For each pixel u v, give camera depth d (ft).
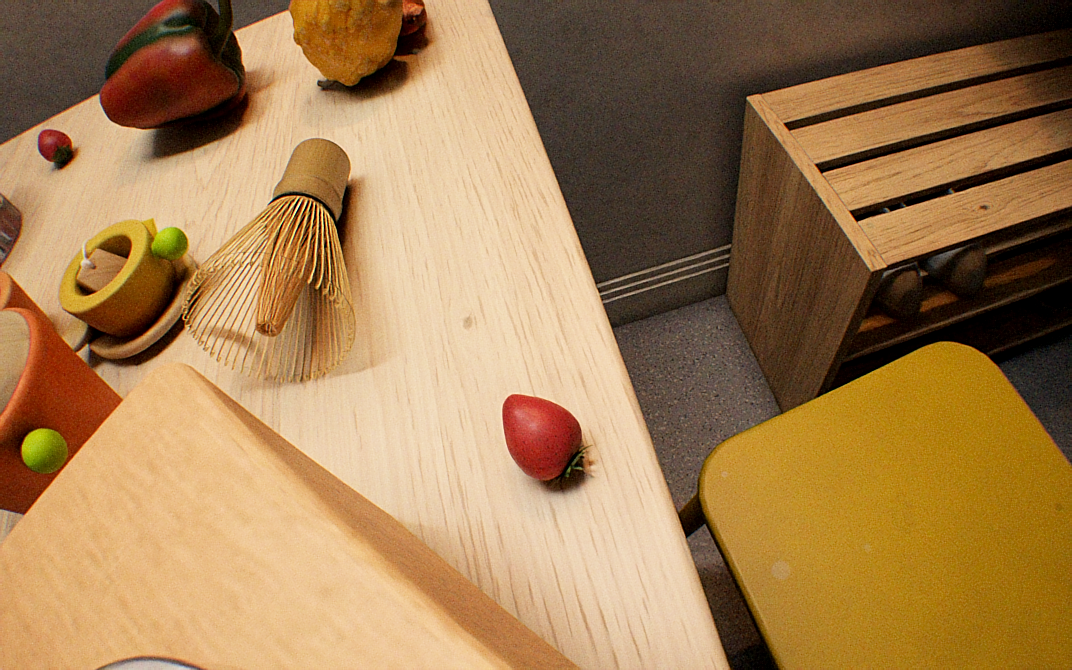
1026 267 2.412
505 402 0.606
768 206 2.523
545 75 2.186
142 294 0.799
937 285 2.454
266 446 0.308
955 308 2.380
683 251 3.257
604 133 2.478
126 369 0.836
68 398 0.610
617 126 2.462
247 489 0.290
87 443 0.326
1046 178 1.907
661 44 2.178
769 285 2.798
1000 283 2.398
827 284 2.187
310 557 0.265
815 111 2.270
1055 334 3.037
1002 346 2.842
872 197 1.996
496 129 0.958
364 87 1.106
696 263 3.335
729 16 2.130
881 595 1.298
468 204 0.876
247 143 1.087
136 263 0.777
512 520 0.619
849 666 1.233
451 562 0.606
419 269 0.826
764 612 1.336
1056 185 1.883
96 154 1.218
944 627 1.227
